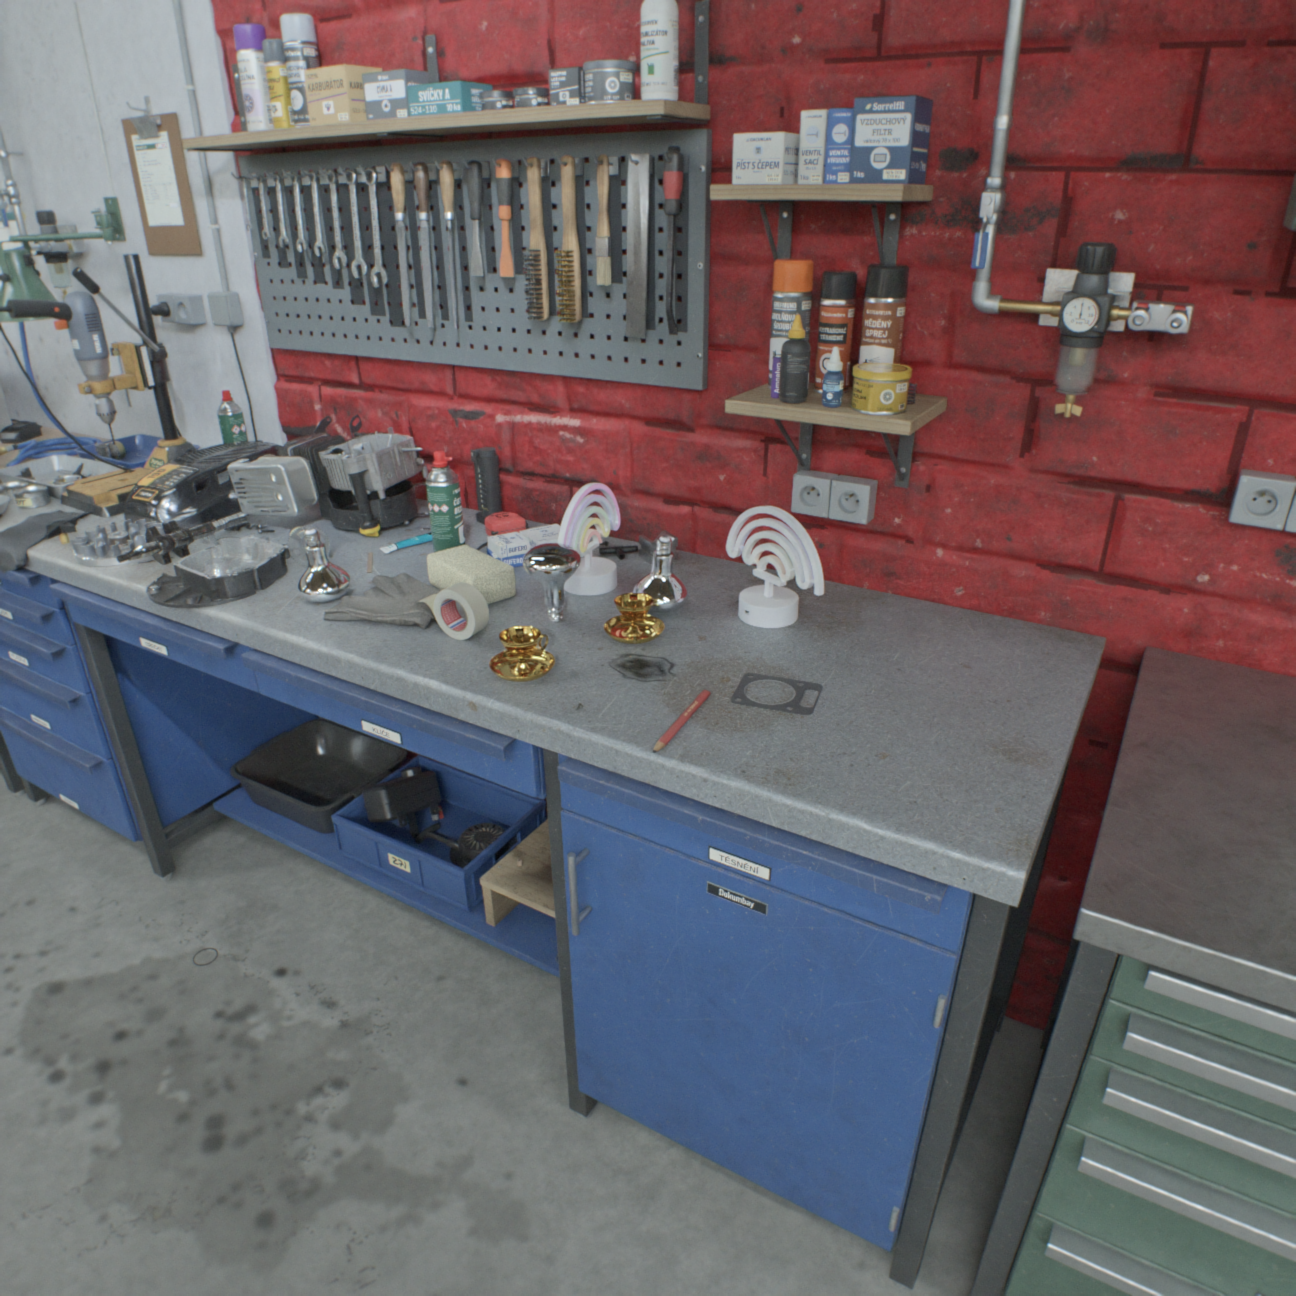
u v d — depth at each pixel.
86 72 2.201
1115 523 1.436
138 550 1.743
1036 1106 1.119
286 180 1.984
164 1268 1.450
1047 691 1.320
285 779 2.463
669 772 1.180
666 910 1.308
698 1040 1.389
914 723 1.246
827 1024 1.232
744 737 1.219
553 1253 1.483
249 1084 1.771
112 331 2.575
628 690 1.336
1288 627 1.351
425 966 2.054
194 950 2.094
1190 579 1.397
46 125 2.373
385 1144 1.660
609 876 1.343
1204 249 1.219
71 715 2.140
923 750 1.185
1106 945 0.920
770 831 1.127
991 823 1.048
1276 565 1.329
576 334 1.800
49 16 2.202
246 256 2.173
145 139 2.181
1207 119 1.166
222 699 2.376
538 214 1.662
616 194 1.606
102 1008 1.937
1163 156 1.205
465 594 1.449
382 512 1.934
